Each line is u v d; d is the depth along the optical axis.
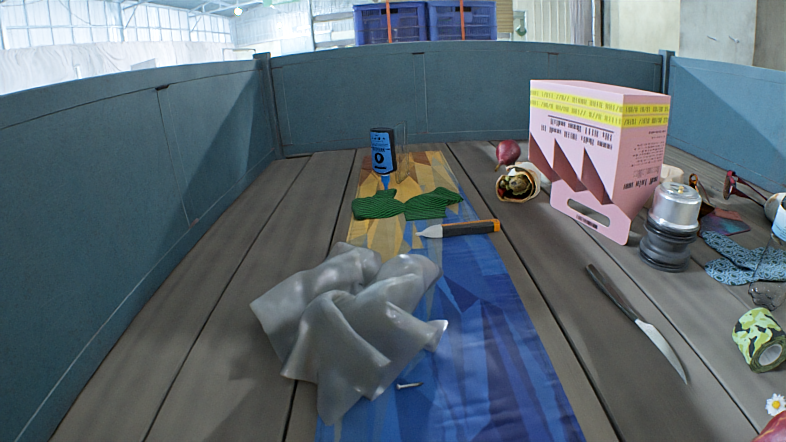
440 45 1.076
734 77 0.773
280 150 1.195
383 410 0.322
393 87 1.134
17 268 0.255
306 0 15.782
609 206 0.563
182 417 0.310
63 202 0.328
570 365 0.348
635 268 0.489
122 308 0.425
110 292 0.405
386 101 1.154
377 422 0.310
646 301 0.420
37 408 0.249
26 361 0.249
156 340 0.416
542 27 6.846
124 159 0.448
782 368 0.268
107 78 0.395
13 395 0.223
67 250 0.332
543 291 0.468
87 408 0.304
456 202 0.749
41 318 0.280
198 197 0.678
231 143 0.845
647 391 0.298
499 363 0.363
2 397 0.210
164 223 0.553
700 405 0.266
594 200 0.593
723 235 0.536
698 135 0.987
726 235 0.539
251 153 0.980
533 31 6.898
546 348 0.375
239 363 0.383
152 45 9.710
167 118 0.561
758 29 1.200
